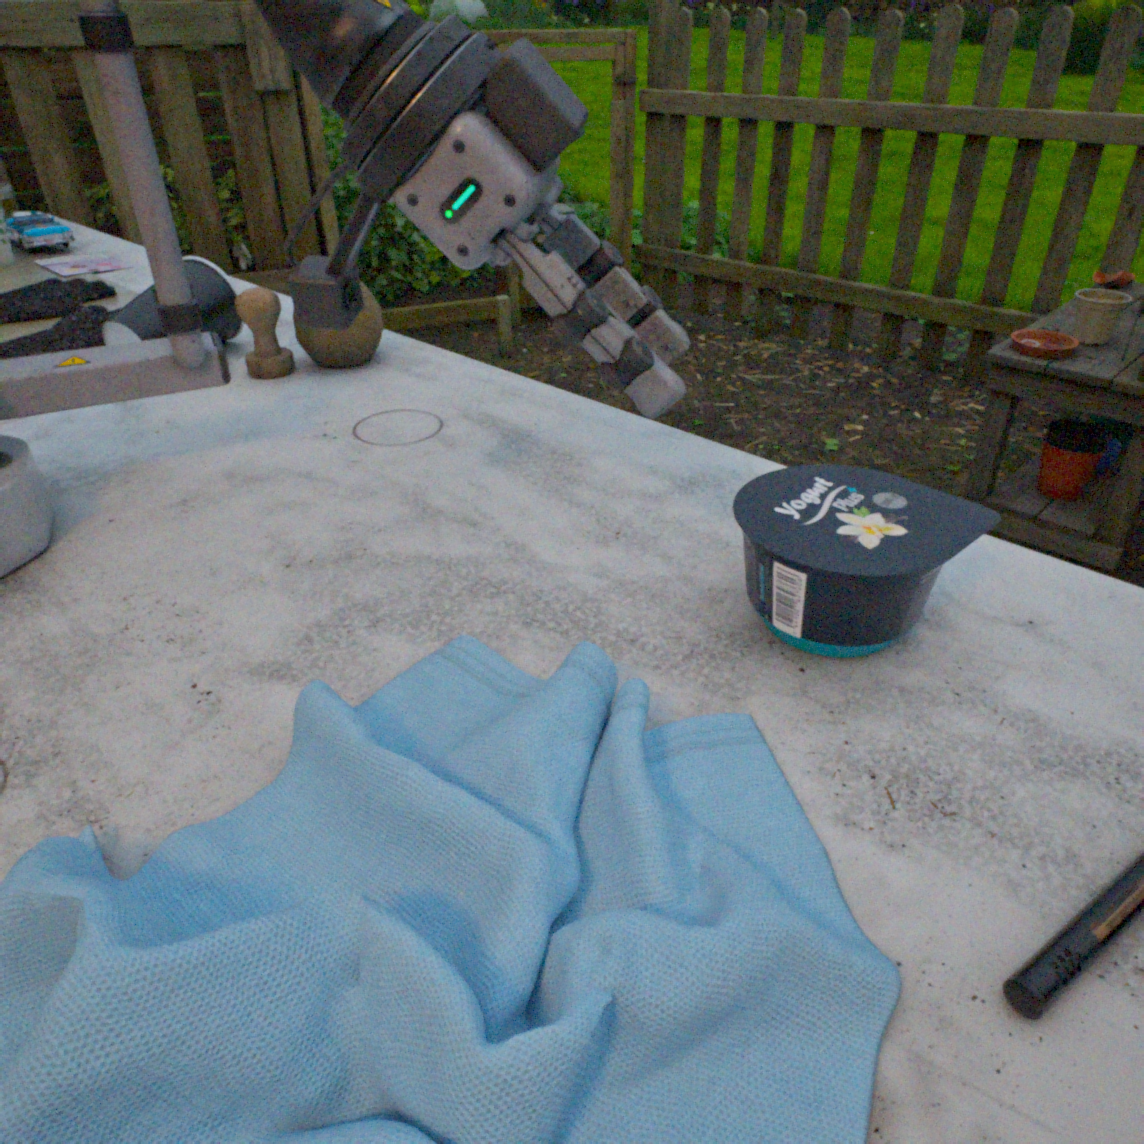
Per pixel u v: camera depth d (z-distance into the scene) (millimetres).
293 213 2820
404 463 599
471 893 283
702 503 546
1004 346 1667
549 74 311
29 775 356
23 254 1122
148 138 456
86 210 2611
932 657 415
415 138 295
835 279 2849
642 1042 235
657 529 519
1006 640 425
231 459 607
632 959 236
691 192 5323
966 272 3817
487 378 735
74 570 488
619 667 411
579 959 239
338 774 324
